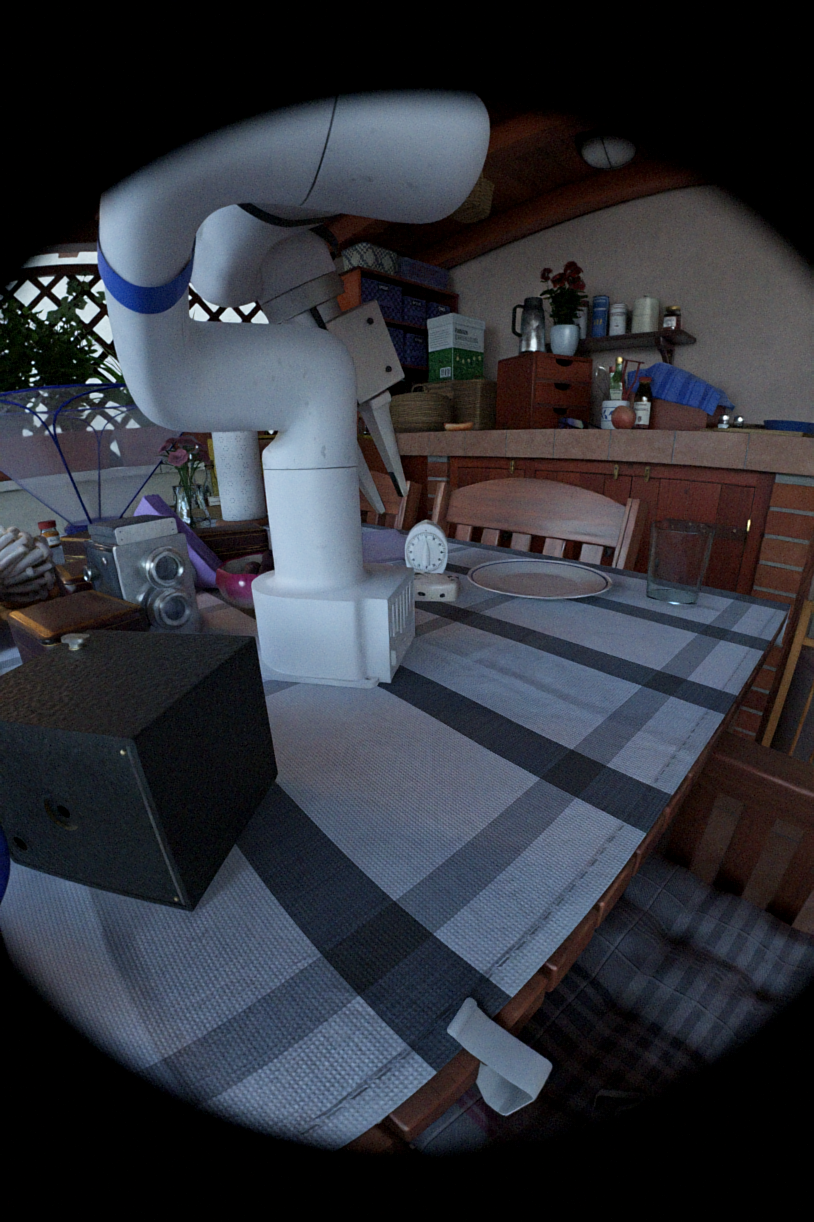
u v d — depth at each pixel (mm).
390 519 1193
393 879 214
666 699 361
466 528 1020
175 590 446
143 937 180
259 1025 150
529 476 1699
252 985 164
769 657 1256
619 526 780
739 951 418
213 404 312
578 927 189
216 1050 140
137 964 168
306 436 348
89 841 186
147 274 190
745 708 1342
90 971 161
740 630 492
